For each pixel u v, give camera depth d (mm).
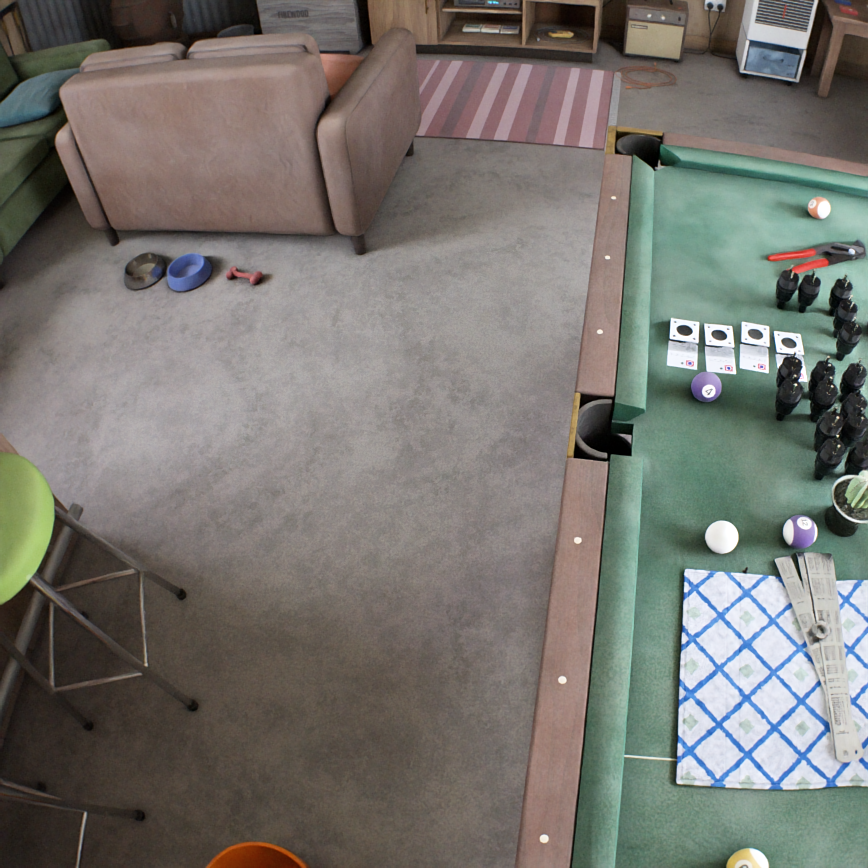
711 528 1009
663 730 869
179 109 2040
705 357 1259
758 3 3276
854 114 3533
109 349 2262
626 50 3691
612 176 1509
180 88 1974
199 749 1506
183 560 1809
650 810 806
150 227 2469
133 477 1956
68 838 1308
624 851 774
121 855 1312
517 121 3207
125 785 1421
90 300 2411
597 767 798
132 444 2027
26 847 1266
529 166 2981
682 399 1198
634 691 900
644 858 769
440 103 3300
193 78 1952
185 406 2127
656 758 846
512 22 3771
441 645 1728
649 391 1205
